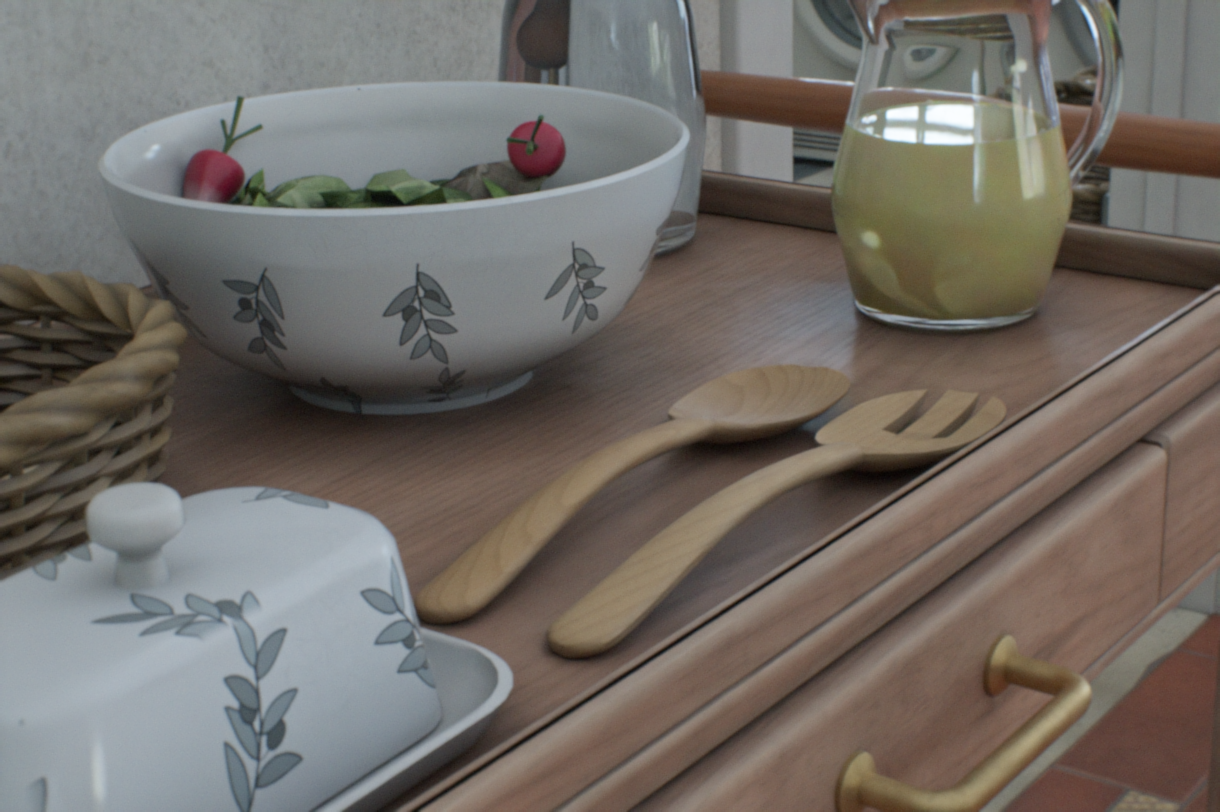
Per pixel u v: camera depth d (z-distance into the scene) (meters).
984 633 0.728
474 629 0.659
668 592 0.657
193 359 0.923
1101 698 2.245
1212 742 1.034
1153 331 0.849
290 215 0.755
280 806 0.536
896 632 0.689
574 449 0.805
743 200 1.115
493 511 0.749
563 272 0.792
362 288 0.768
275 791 0.534
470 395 0.854
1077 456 0.791
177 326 0.726
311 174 0.963
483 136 0.971
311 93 0.963
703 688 0.602
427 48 1.174
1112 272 0.999
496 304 0.785
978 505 0.728
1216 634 2.381
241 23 1.059
